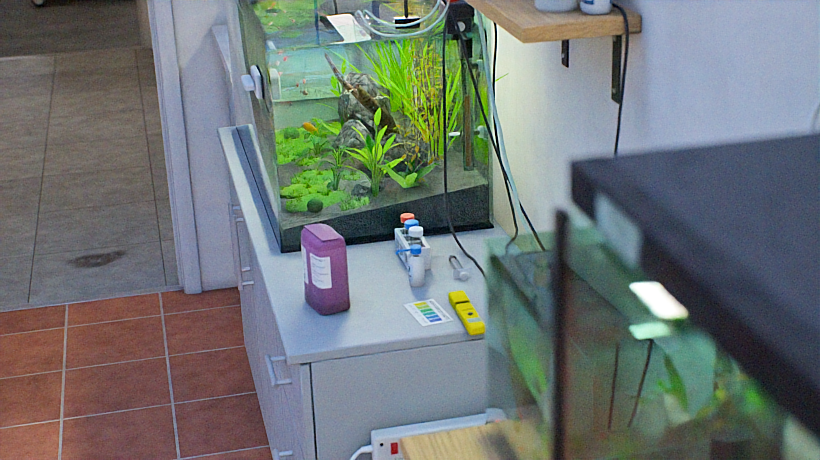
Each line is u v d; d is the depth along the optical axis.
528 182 2.769
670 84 1.976
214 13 3.985
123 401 3.615
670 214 0.827
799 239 0.781
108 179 5.399
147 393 3.653
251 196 2.943
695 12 1.860
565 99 2.467
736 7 1.734
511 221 2.936
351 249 2.627
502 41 2.839
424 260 2.507
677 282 0.767
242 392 3.638
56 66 7.244
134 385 3.701
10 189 5.325
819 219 0.810
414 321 2.303
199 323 4.068
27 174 5.498
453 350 2.270
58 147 5.838
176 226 4.247
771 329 0.670
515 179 2.864
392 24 2.447
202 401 3.598
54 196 5.226
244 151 3.254
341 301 2.339
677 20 1.924
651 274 0.806
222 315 4.117
